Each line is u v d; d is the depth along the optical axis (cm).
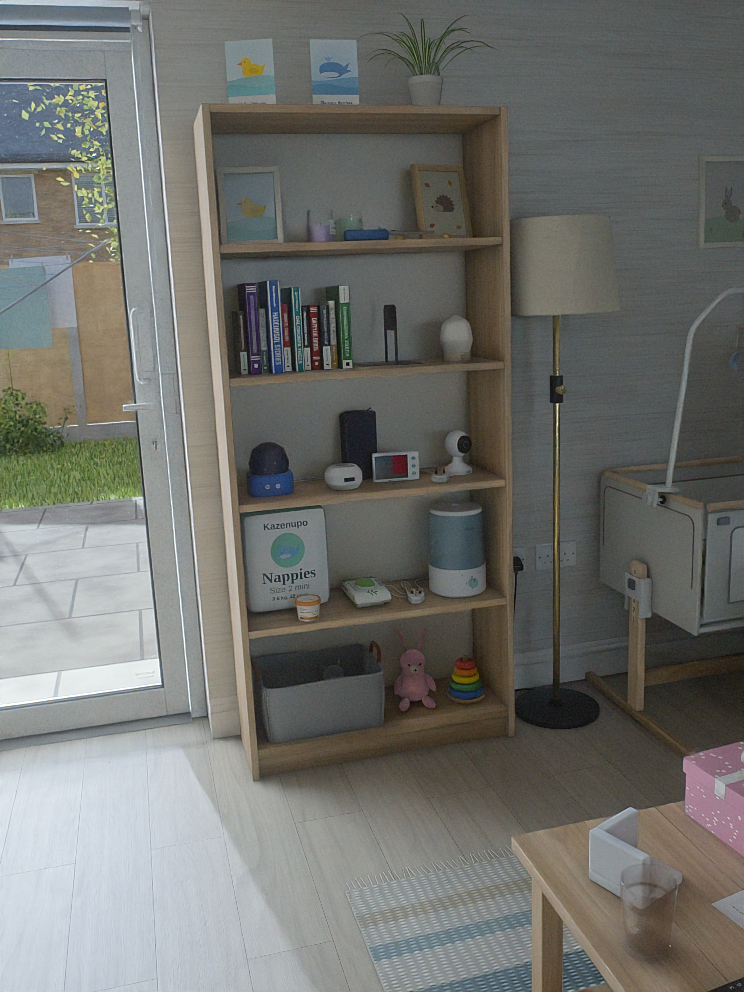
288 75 244.5
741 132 282.8
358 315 259.7
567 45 262.9
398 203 256.5
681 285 287.5
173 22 234.5
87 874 209.6
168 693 285.9
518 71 260.7
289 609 256.1
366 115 225.0
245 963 178.9
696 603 242.0
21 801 242.5
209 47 237.9
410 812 229.9
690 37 272.4
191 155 242.0
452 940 182.2
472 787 240.3
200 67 238.3
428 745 262.4
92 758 264.6
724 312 293.5
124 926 191.2
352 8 245.4
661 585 258.1
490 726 266.6
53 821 232.3
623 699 281.2
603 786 237.7
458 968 174.4
